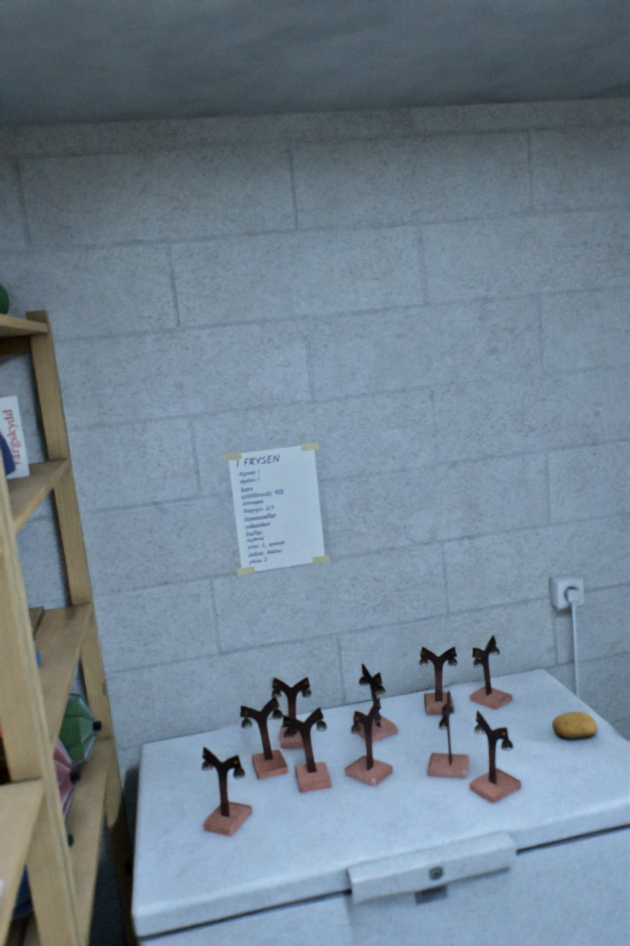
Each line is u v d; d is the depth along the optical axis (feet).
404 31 4.411
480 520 6.612
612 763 5.143
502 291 6.344
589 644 7.006
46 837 3.548
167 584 6.161
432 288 6.224
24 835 3.084
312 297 6.046
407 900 4.561
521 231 6.299
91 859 4.645
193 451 6.043
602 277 6.498
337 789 5.160
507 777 5.016
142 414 5.924
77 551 5.841
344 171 5.949
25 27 3.858
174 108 5.408
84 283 5.701
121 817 6.226
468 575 6.667
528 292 6.389
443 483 6.494
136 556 6.079
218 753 5.762
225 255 5.869
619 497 6.842
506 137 6.158
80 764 5.512
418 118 5.999
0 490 3.418
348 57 4.741
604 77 5.696
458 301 6.283
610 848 4.792
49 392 5.630
